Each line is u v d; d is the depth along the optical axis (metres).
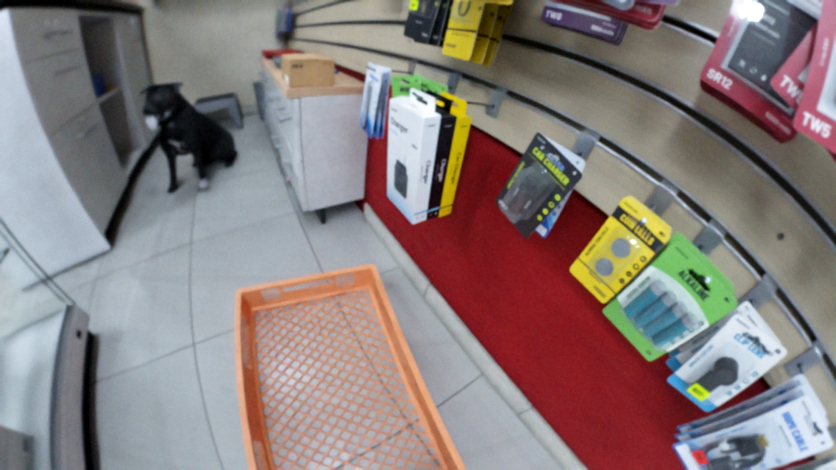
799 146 0.088
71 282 0.408
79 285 0.421
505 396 0.615
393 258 0.898
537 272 0.443
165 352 0.456
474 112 0.411
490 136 0.427
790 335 0.122
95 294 0.440
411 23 0.321
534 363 0.513
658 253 0.209
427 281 0.764
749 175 0.141
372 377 0.603
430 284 0.758
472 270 0.590
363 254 0.887
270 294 0.685
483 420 0.580
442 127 0.298
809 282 0.102
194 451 0.340
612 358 0.356
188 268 0.648
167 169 0.969
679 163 0.201
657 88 0.188
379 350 0.659
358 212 1.042
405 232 0.792
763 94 0.074
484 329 0.622
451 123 0.301
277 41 1.374
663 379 0.285
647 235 0.187
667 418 0.281
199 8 0.839
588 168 0.294
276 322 0.625
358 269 0.722
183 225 0.757
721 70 0.091
